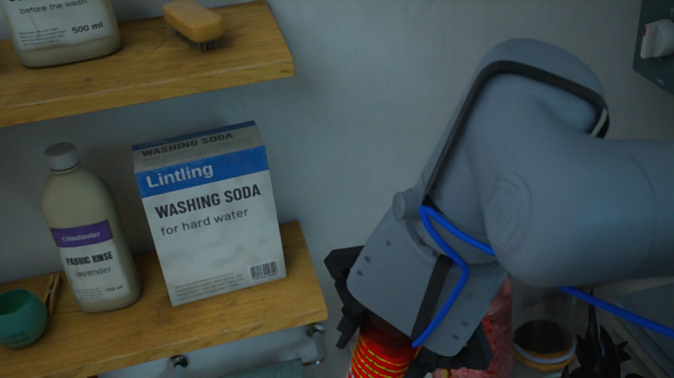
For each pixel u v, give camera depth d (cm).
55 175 83.9
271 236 91.7
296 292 92.9
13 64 77.8
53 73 74.7
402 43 96.3
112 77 72.5
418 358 58.6
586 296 41.0
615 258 35.3
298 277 95.4
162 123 94.4
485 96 40.7
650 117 111.6
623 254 35.4
